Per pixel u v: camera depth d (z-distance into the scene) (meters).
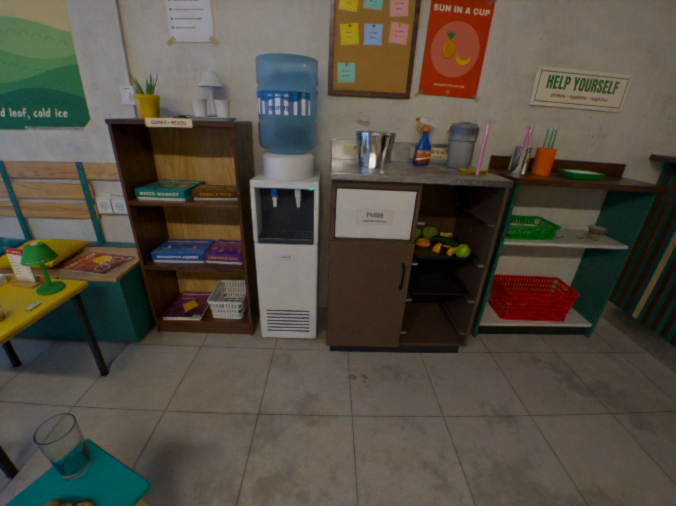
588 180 1.435
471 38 1.383
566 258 1.879
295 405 1.308
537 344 1.740
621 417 1.295
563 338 1.797
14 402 1.224
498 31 1.376
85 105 1.472
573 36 1.384
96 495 0.699
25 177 1.587
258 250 1.455
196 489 0.984
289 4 1.323
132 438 1.128
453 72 1.442
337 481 1.033
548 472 1.076
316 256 1.476
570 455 1.136
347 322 1.511
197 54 1.396
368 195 1.270
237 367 1.490
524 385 1.456
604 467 1.092
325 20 1.351
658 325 1.645
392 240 1.355
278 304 1.585
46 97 1.450
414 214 1.309
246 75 1.438
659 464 1.099
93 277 1.391
